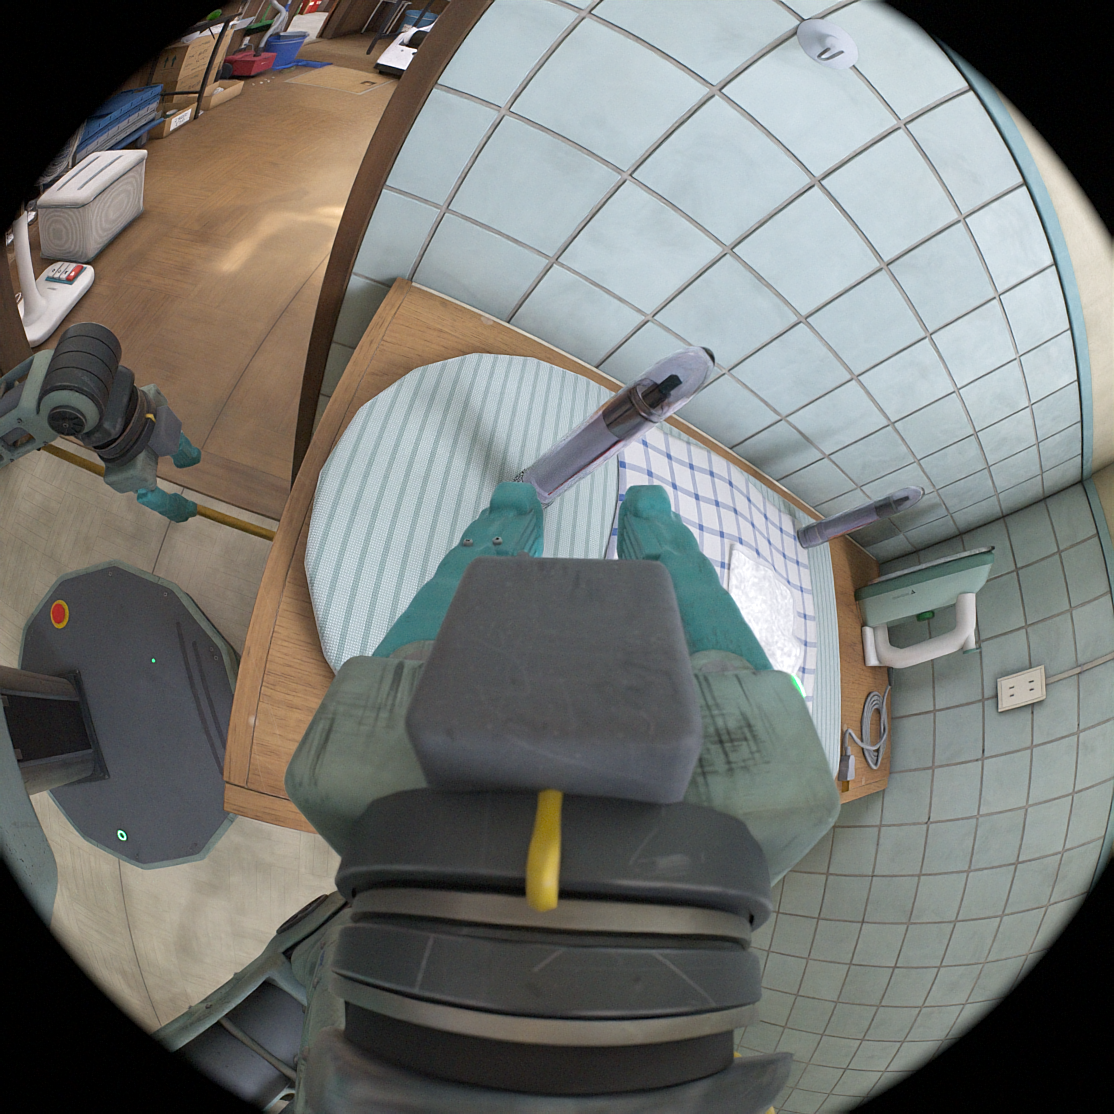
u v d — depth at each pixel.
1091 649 0.320
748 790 0.056
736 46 0.139
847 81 0.132
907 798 0.568
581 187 0.279
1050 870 0.213
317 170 1.250
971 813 0.437
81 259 0.605
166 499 0.322
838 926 0.540
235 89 1.012
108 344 0.179
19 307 0.430
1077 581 0.378
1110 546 0.309
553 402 0.374
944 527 0.629
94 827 0.329
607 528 0.363
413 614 0.116
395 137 0.230
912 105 0.120
